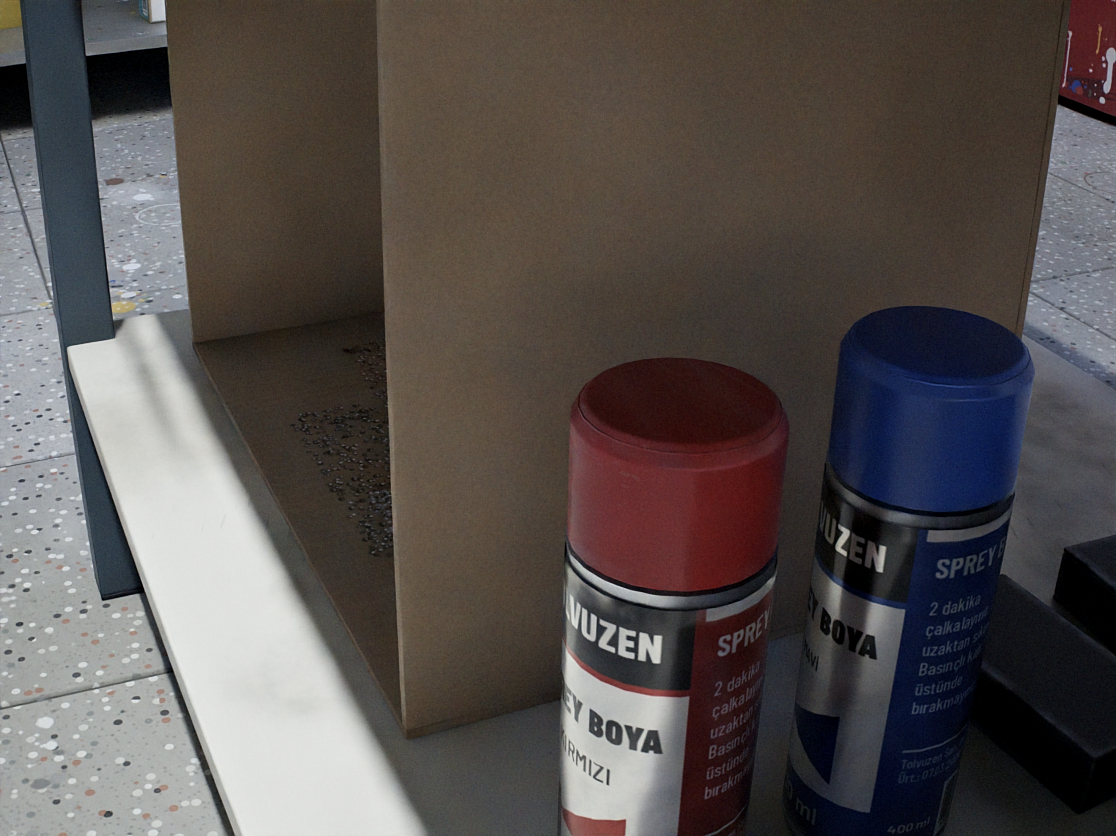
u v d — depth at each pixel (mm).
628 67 513
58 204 895
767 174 558
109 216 1747
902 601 482
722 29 522
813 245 582
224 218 906
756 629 443
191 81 860
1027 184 618
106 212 1759
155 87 2291
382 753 594
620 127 522
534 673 615
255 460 800
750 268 573
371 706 621
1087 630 678
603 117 517
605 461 414
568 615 453
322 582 696
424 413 538
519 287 532
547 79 502
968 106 585
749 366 594
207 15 846
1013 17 576
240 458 811
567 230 531
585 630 444
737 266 570
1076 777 560
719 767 459
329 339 942
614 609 432
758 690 461
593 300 548
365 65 903
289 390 876
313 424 838
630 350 565
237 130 885
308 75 890
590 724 457
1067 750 563
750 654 446
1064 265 1670
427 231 507
